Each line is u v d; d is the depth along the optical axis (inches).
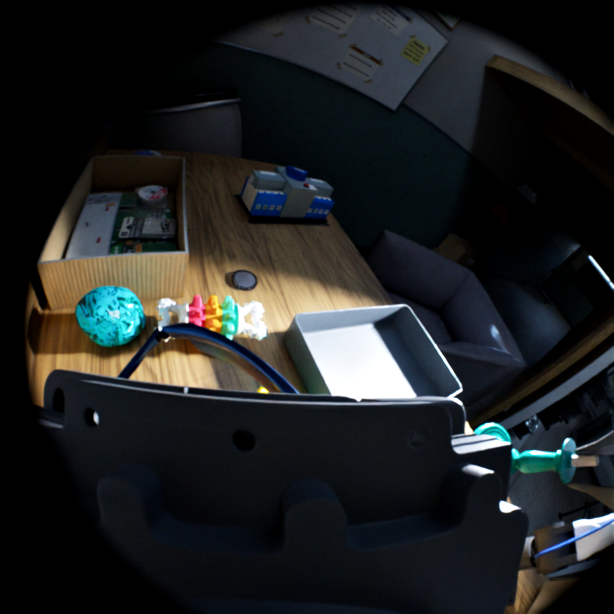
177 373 11.77
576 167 75.32
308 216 26.35
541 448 86.37
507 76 47.63
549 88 35.92
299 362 15.19
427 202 88.84
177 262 12.23
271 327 16.65
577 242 224.53
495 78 49.27
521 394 54.80
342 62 37.72
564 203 135.24
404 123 57.53
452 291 58.78
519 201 112.43
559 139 62.46
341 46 34.24
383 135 58.92
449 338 56.43
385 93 47.74
